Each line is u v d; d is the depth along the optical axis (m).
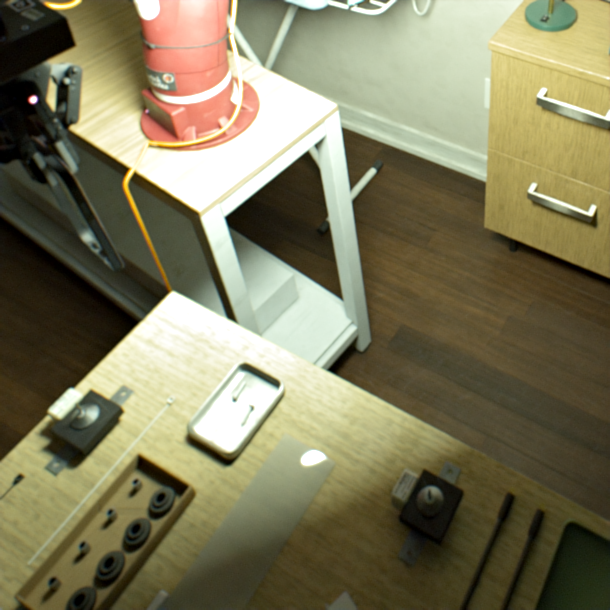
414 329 1.948
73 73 0.693
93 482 0.882
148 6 1.119
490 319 1.977
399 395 1.803
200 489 0.877
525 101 1.687
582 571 0.817
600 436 1.737
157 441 0.919
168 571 0.813
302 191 2.326
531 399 1.803
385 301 2.013
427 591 0.801
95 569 0.812
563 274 2.099
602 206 1.775
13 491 0.875
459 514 0.861
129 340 1.027
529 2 1.751
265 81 1.405
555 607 0.791
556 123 1.683
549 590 0.802
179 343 1.024
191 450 0.911
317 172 2.394
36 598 0.793
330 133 1.373
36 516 0.855
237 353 1.014
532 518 0.859
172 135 1.262
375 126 2.501
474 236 2.200
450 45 2.127
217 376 0.987
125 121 1.305
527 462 1.686
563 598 0.797
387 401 1.790
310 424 0.939
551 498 0.877
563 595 0.799
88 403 0.927
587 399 1.807
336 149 1.411
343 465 0.900
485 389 1.820
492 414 1.771
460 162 2.402
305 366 1.001
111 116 1.315
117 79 1.398
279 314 1.793
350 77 2.430
